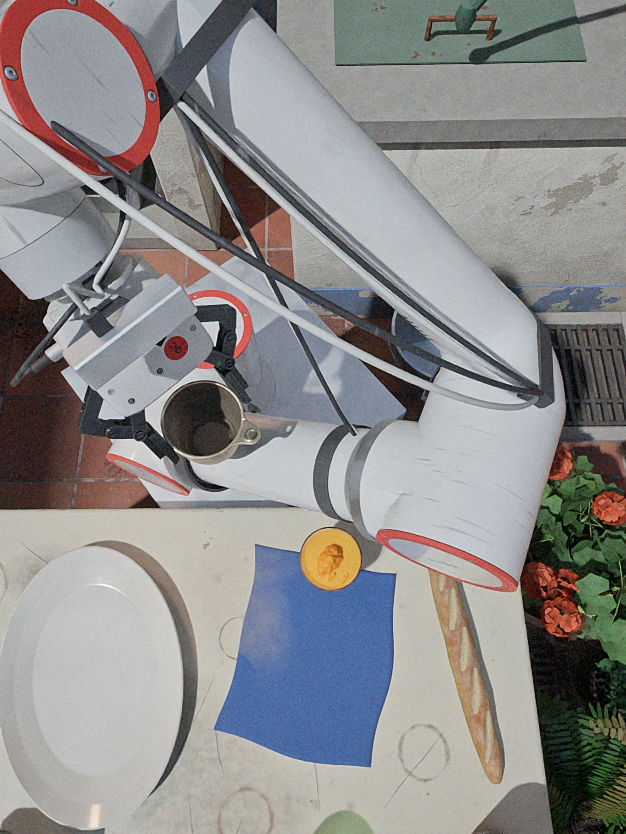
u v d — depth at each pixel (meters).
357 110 1.068
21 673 0.741
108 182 1.842
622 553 1.017
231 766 0.713
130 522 0.821
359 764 0.712
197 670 0.752
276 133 0.356
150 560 0.802
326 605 0.778
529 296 1.646
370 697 0.738
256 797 0.701
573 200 1.286
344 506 0.518
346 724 0.727
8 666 0.737
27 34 0.252
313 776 0.709
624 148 1.148
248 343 0.742
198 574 0.794
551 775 1.078
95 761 0.711
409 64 1.108
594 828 1.115
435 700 0.737
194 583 0.790
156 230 0.240
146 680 0.742
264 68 0.340
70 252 0.384
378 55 1.107
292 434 0.569
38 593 0.770
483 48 1.111
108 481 1.562
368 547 0.805
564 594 0.990
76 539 0.813
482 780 0.706
